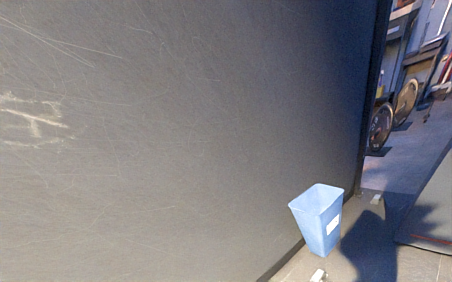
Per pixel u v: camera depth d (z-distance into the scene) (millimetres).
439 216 856
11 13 378
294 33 691
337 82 949
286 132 740
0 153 391
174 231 544
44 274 459
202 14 503
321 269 1081
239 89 573
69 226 445
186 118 497
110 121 432
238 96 573
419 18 3911
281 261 1075
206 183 556
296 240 1136
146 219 499
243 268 810
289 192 869
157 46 458
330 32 832
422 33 3956
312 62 780
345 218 1526
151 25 452
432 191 784
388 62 4306
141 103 451
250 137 621
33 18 386
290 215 953
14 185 404
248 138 616
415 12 3812
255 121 624
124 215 476
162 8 461
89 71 414
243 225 705
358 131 1353
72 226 447
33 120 396
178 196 521
